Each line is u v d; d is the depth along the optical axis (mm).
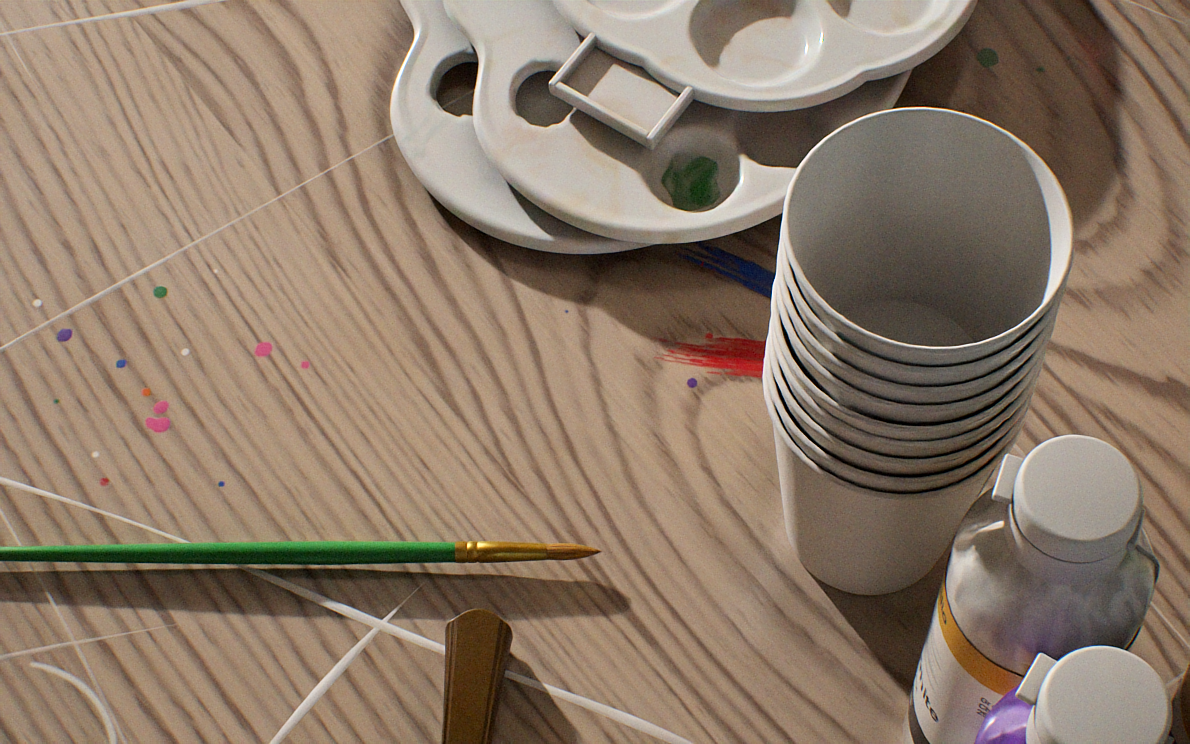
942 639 716
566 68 887
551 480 841
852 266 755
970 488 756
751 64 897
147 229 887
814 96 883
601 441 848
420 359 863
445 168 890
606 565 826
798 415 732
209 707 800
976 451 727
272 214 890
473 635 797
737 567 826
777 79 894
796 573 825
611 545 830
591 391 857
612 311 873
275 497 837
